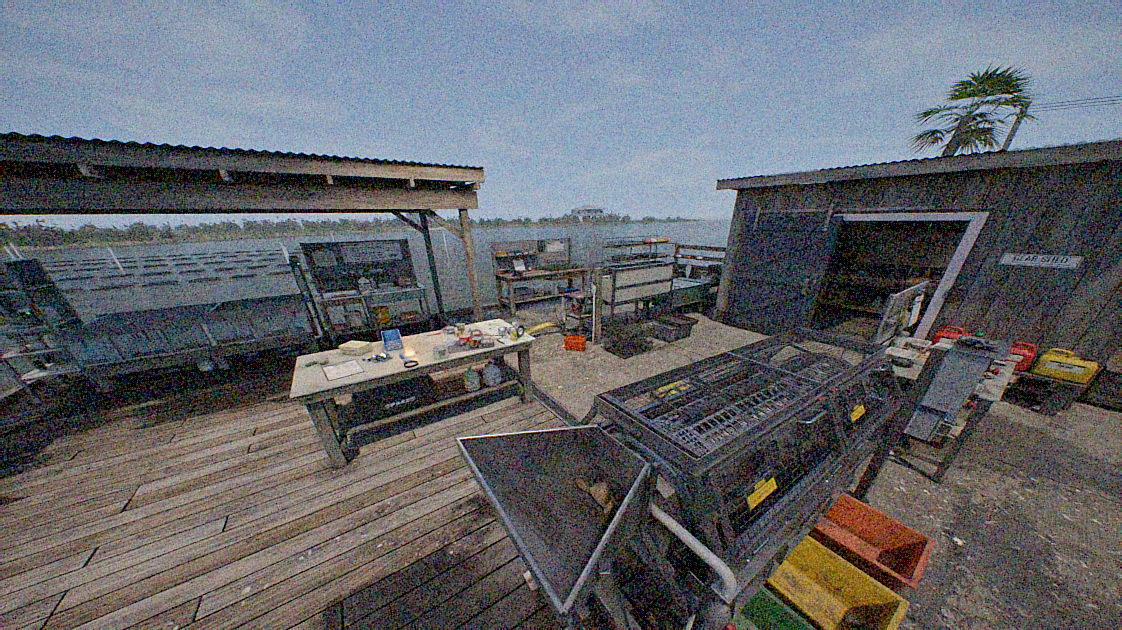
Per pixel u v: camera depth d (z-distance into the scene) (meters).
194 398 3.505
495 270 6.521
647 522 0.993
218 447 2.735
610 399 1.141
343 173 2.916
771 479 0.997
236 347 4.149
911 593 1.611
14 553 1.876
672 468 1.015
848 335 5.019
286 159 2.684
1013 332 3.181
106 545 1.915
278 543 1.918
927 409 1.717
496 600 1.610
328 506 2.157
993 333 3.284
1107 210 2.642
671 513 0.961
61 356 3.753
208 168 2.470
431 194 3.567
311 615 1.560
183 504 2.188
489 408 3.236
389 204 3.385
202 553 1.860
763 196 4.640
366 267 5.196
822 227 4.126
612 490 1.098
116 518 2.089
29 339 3.365
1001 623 1.488
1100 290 2.758
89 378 3.614
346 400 3.420
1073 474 2.319
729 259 5.281
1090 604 1.555
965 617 1.512
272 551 1.865
